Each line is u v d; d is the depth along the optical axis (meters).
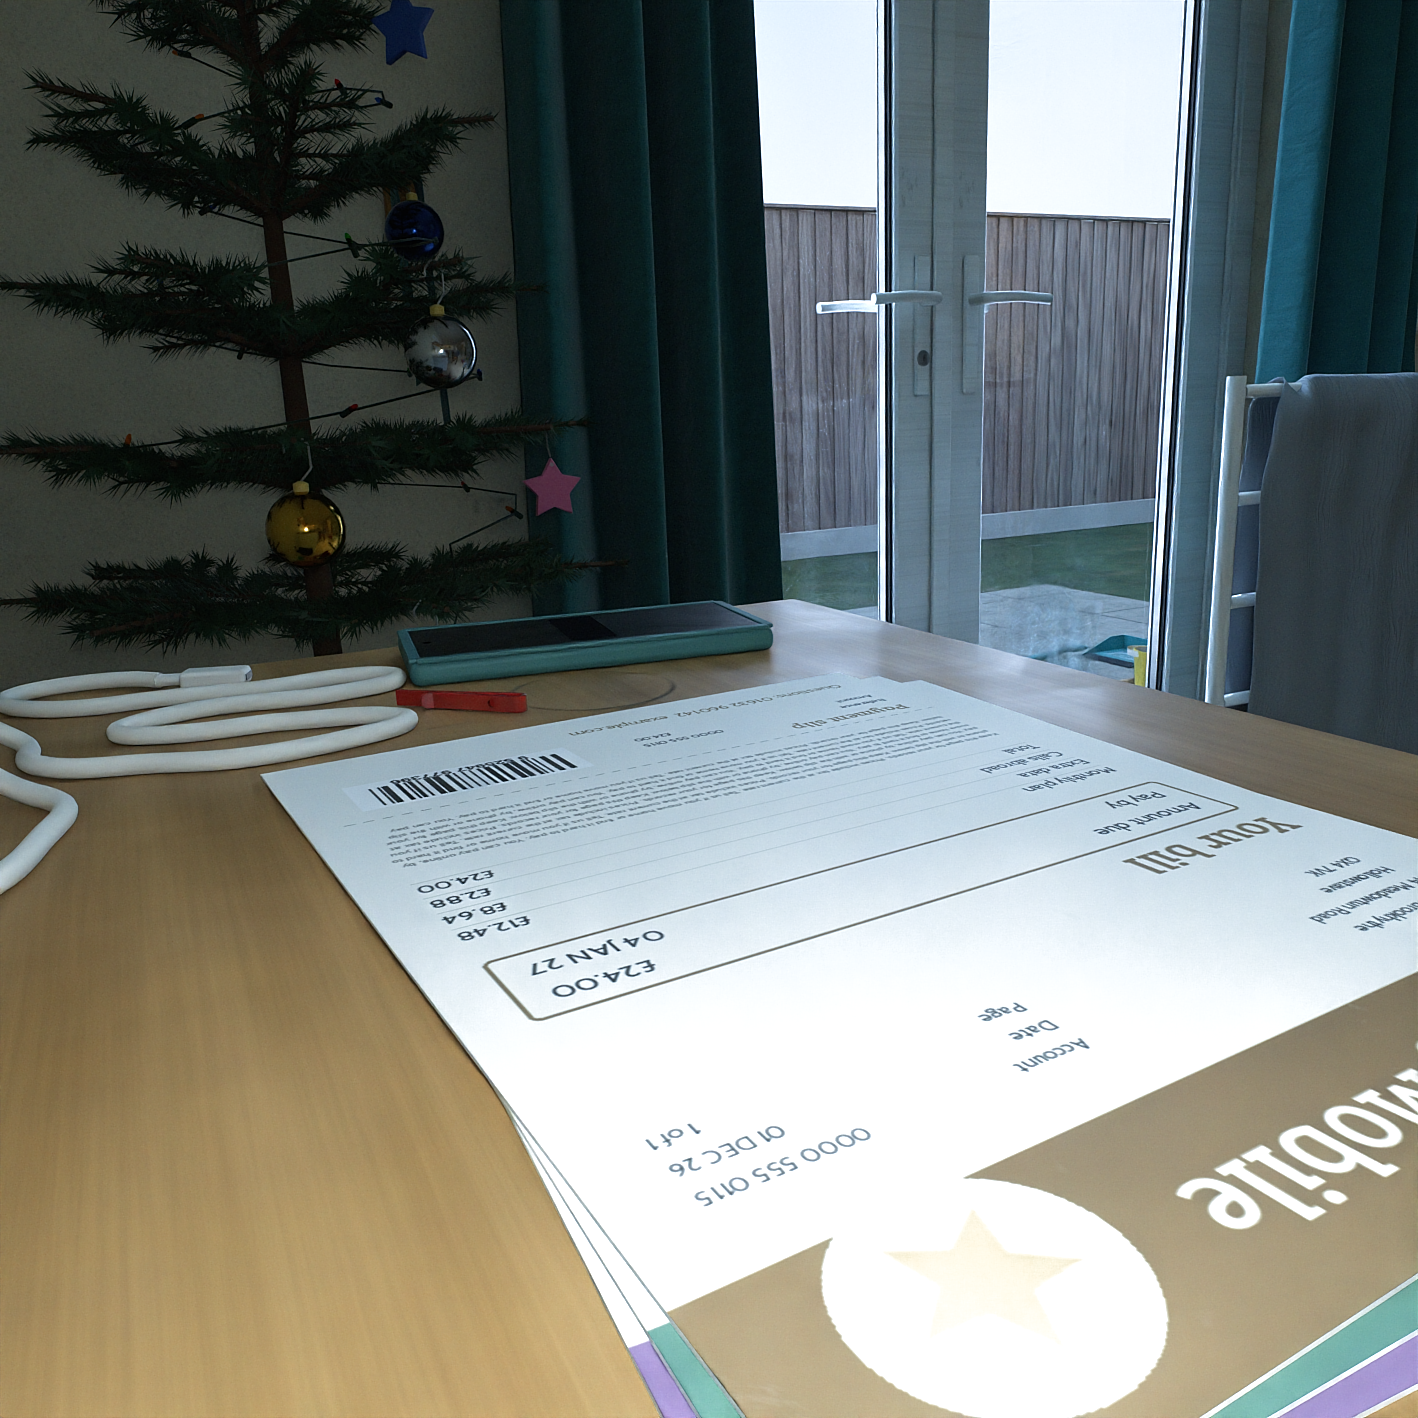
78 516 1.371
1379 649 1.739
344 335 1.115
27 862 0.282
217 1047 0.204
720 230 1.548
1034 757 0.338
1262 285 2.203
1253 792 0.301
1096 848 0.269
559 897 0.254
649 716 0.399
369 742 0.386
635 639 0.487
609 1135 0.170
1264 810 0.289
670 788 0.323
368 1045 0.202
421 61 1.429
